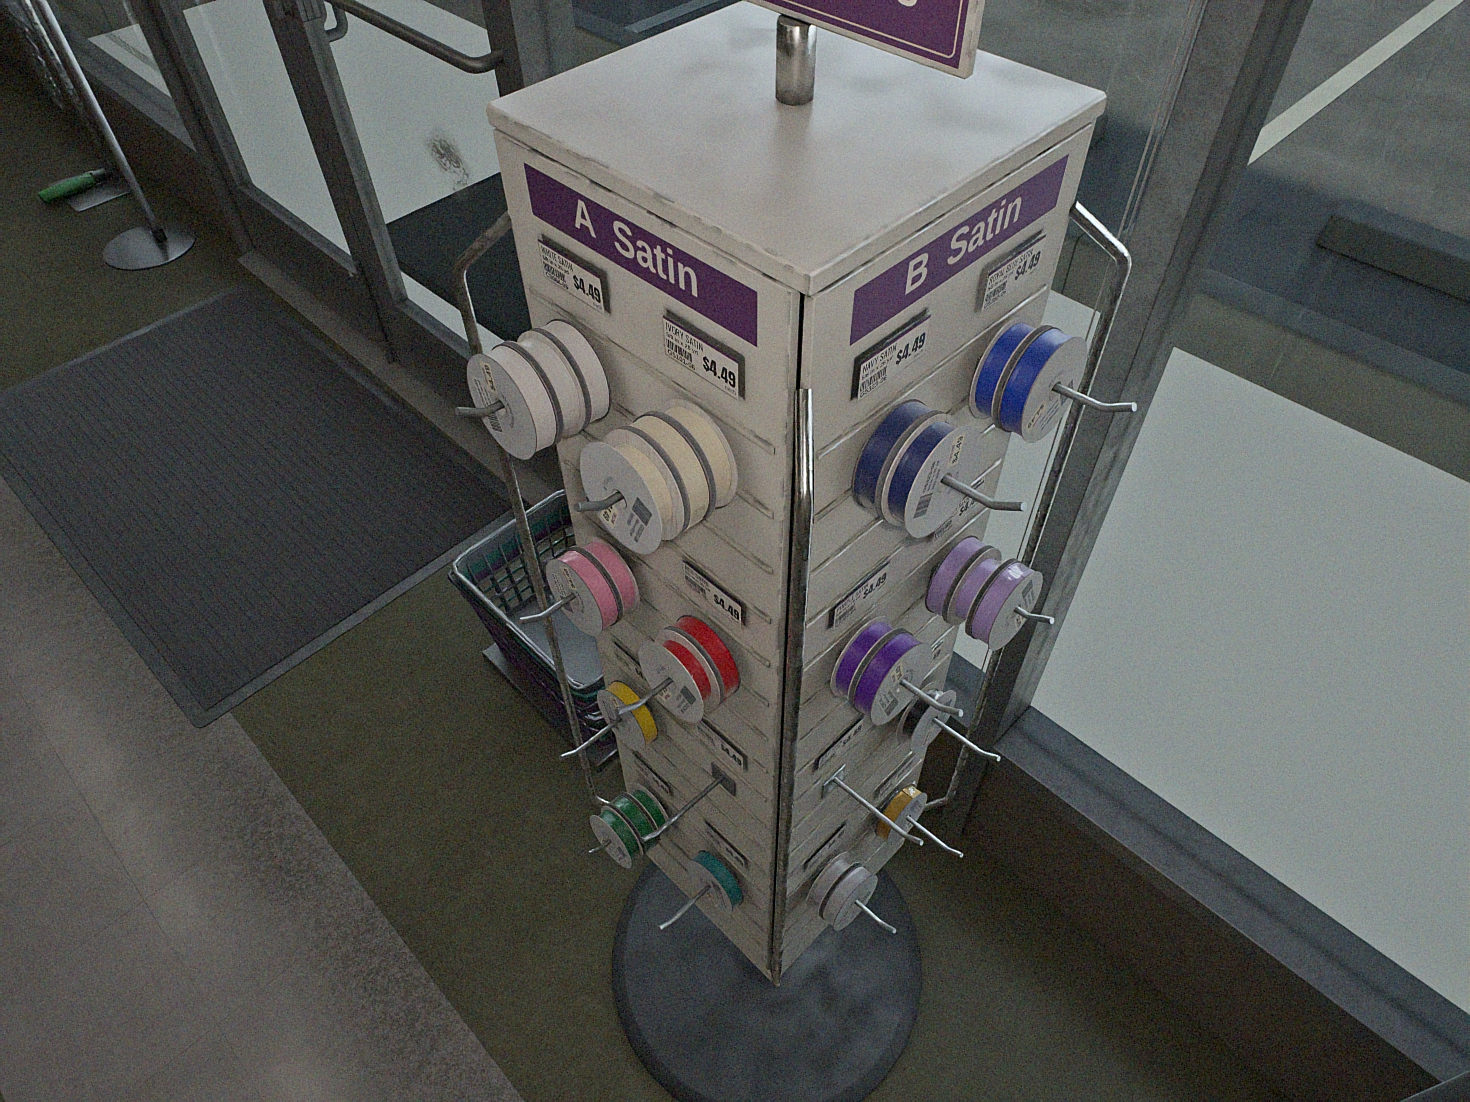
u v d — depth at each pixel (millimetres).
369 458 2596
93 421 2721
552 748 2014
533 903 1801
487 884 1827
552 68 1563
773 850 975
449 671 2146
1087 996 1675
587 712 1872
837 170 530
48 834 1910
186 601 2286
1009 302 645
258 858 1869
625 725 990
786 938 1169
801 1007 1630
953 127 560
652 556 783
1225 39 788
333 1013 1681
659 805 1138
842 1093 1561
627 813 1124
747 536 651
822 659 752
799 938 1220
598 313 632
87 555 2388
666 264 545
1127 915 1616
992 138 551
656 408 645
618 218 555
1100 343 720
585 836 1886
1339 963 1373
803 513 522
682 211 510
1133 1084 1585
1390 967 1368
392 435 2655
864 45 638
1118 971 1701
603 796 1941
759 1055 1590
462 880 1833
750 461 596
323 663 2167
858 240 484
